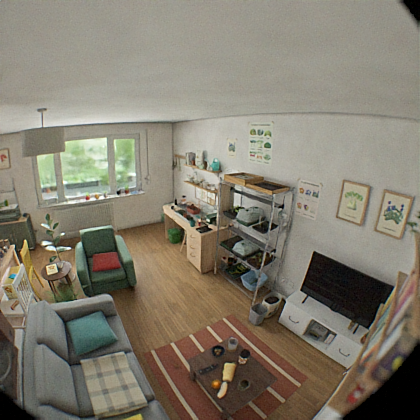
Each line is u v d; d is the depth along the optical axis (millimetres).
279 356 1403
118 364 1075
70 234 3757
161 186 4808
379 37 251
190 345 1684
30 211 3309
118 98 1404
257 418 768
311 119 1775
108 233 2720
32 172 3219
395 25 175
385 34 226
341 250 1583
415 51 207
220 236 3005
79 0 250
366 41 298
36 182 3314
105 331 1320
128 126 4101
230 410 720
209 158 3516
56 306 1424
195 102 1755
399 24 163
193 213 3487
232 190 2659
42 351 766
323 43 401
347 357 992
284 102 1452
